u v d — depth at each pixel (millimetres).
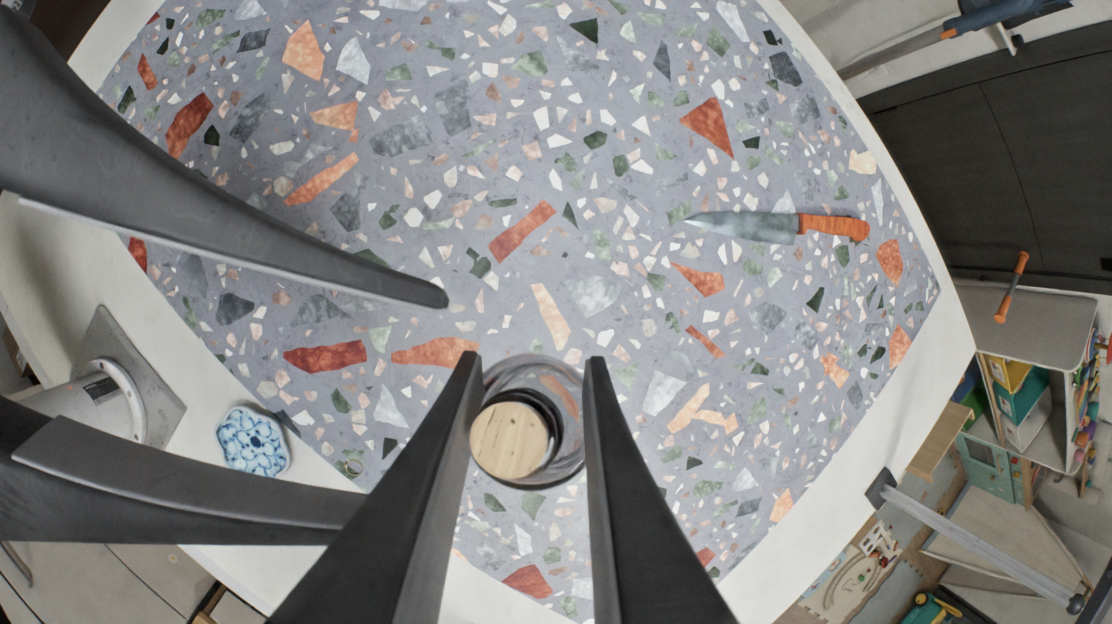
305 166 361
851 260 492
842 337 502
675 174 432
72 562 483
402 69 368
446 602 444
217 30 317
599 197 420
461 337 410
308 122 356
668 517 56
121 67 290
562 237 418
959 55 760
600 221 423
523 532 447
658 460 467
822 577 1630
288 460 370
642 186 427
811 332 490
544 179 408
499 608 458
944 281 545
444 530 62
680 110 425
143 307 338
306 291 376
